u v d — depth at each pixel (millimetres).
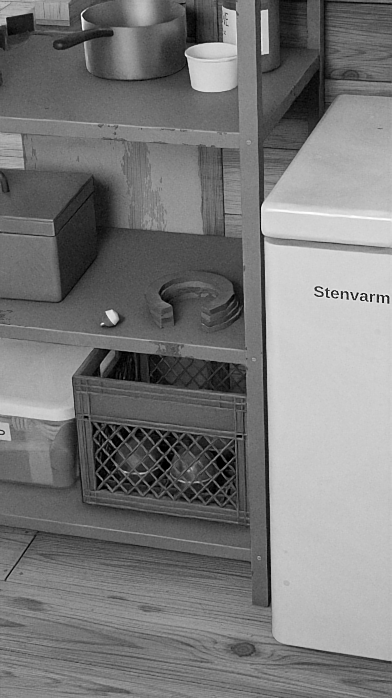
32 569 2965
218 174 2972
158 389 2756
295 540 2561
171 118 2493
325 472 2482
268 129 2478
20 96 2620
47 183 2856
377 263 2287
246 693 2626
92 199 2898
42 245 2734
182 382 3118
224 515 2835
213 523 2863
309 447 2470
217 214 3011
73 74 2715
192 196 3037
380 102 2673
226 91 2601
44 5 2977
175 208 3060
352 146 2490
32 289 2782
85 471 2886
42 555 3005
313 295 2343
